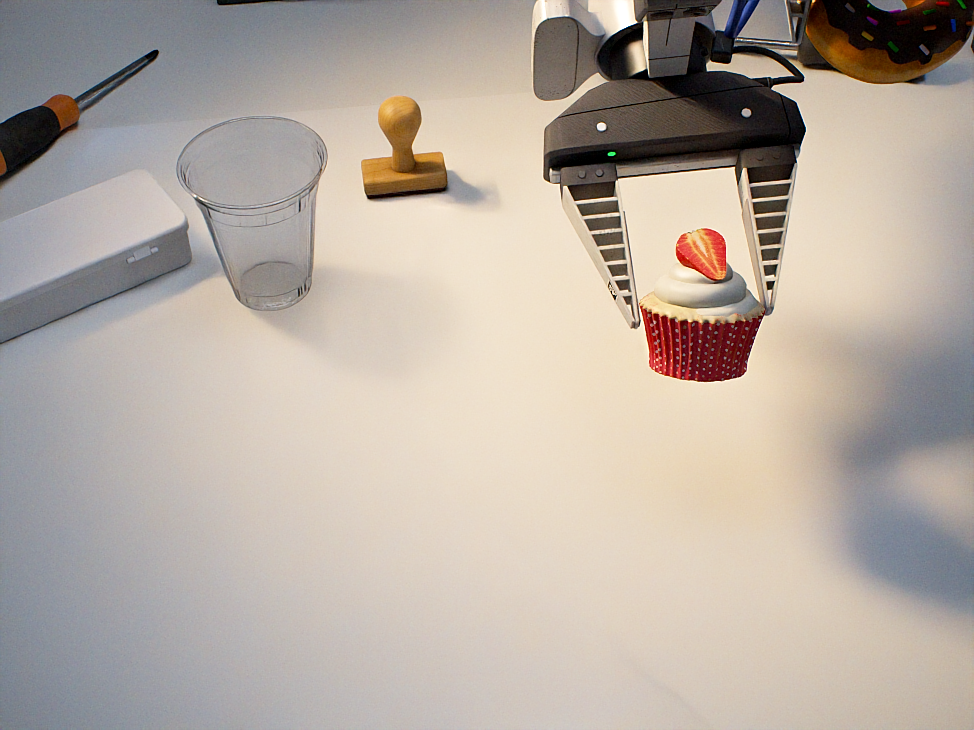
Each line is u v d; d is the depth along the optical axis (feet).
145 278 3.529
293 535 3.006
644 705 2.720
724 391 3.258
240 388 3.292
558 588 2.904
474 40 4.217
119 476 3.122
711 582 2.907
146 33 4.276
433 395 3.266
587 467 3.115
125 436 3.200
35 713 2.731
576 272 3.533
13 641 2.841
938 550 2.949
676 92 2.936
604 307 3.448
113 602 2.900
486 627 2.844
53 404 3.269
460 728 2.694
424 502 3.059
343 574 2.937
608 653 2.799
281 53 4.192
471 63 4.139
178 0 4.394
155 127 3.961
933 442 3.144
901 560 2.934
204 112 4.006
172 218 3.507
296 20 4.306
